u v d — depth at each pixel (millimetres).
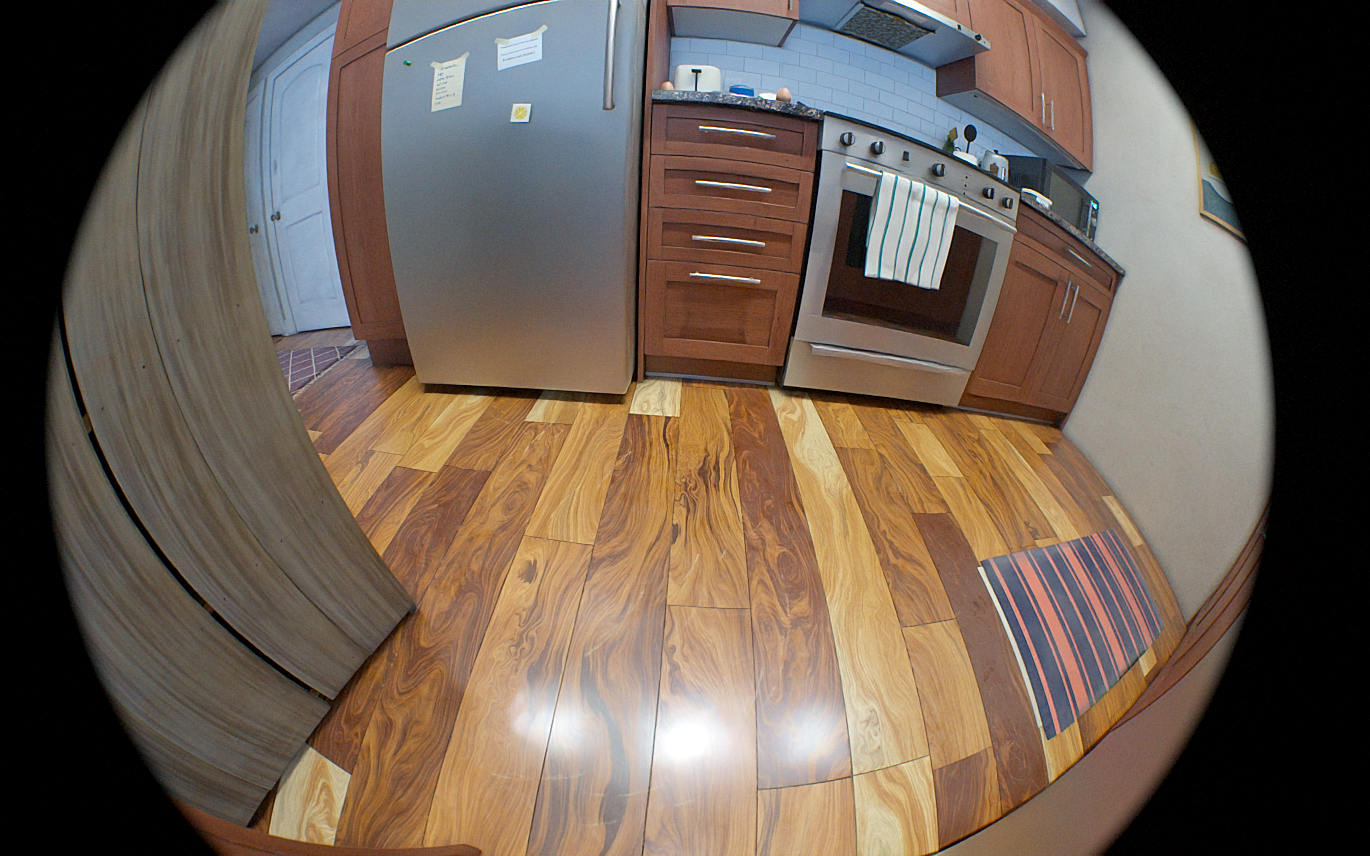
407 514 727
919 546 705
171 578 119
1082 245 690
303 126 1025
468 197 792
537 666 499
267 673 228
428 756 336
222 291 170
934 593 599
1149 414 586
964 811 220
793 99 1095
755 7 684
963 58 630
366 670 421
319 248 1528
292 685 264
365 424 1000
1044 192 755
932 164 714
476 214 820
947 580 620
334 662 349
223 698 140
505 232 850
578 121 682
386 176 734
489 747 374
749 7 687
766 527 766
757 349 1159
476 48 538
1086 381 996
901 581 634
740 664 520
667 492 846
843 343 1078
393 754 319
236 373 210
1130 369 695
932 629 532
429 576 608
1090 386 969
